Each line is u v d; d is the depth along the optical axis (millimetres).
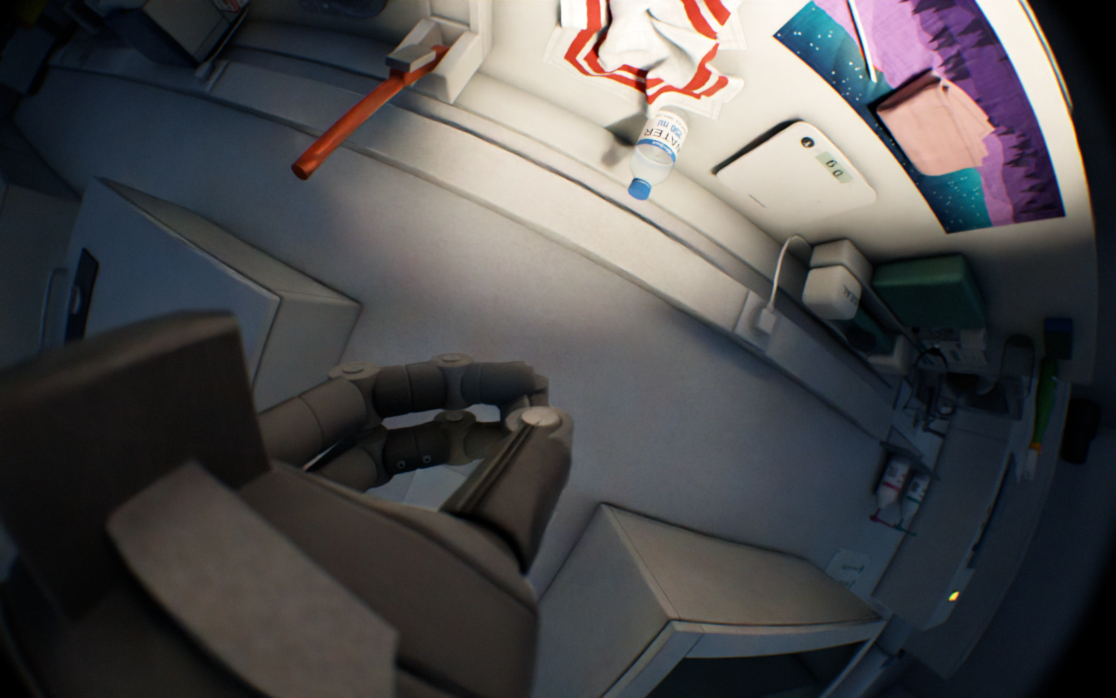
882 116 223
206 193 509
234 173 516
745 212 595
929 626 489
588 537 579
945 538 600
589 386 608
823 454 684
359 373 89
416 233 566
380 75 524
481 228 578
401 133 508
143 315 269
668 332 621
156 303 272
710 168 533
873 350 540
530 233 587
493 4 368
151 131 468
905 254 389
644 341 616
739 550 607
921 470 676
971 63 95
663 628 311
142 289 268
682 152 533
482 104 549
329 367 509
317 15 456
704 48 291
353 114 329
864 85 219
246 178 521
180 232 292
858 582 753
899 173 281
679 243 617
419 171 521
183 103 479
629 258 556
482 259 580
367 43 516
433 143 514
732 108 380
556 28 379
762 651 314
